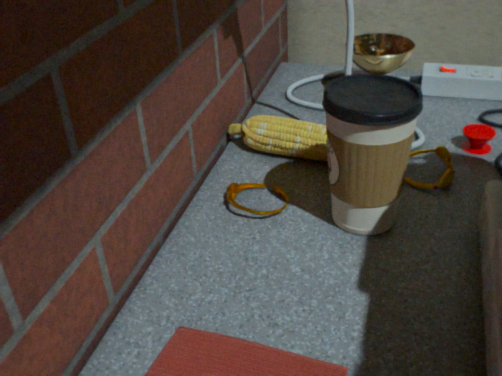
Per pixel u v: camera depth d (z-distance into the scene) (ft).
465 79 2.796
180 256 1.929
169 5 1.846
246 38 2.680
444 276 1.802
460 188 2.202
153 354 1.587
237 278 1.829
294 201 2.170
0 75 1.141
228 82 2.502
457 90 2.836
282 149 2.388
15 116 1.198
